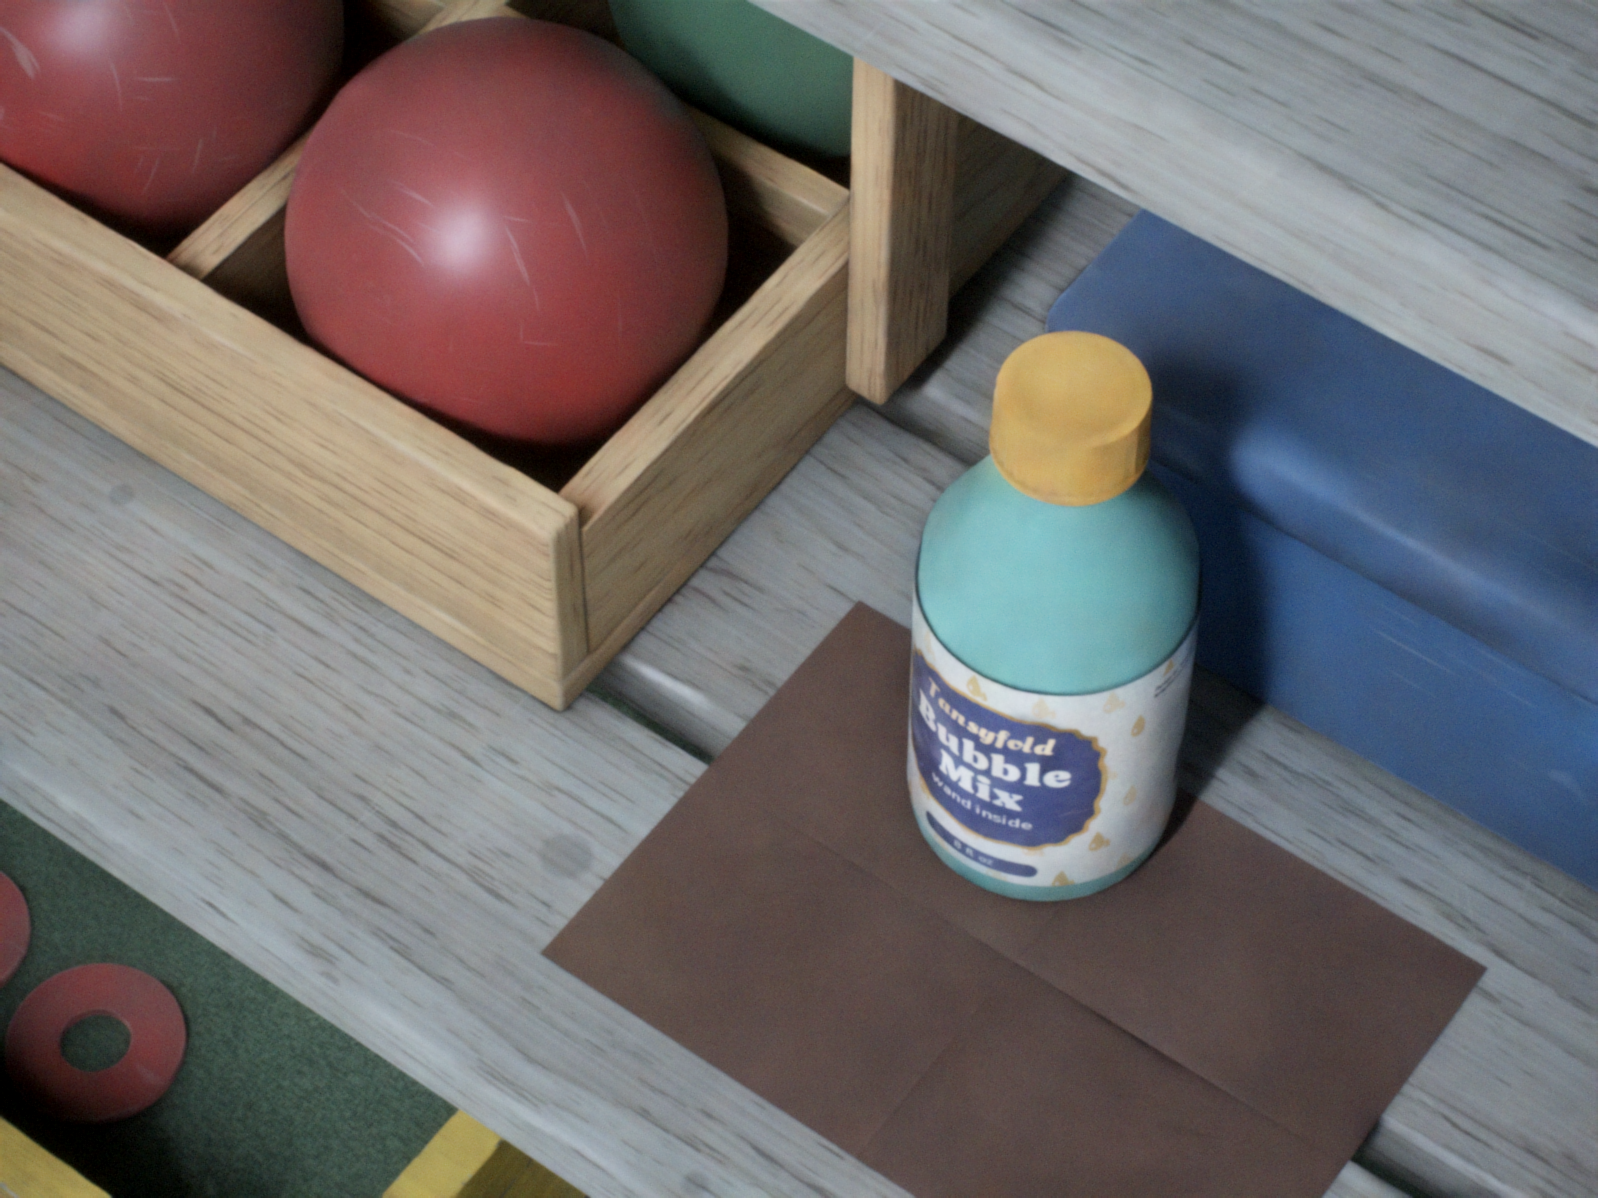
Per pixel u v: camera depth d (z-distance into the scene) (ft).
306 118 3.120
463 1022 2.836
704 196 2.948
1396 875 2.920
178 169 3.055
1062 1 1.631
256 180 3.080
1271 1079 2.810
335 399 2.899
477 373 2.885
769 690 3.022
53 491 3.138
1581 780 2.816
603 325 2.885
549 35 2.938
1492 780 2.885
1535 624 2.715
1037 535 2.616
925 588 2.702
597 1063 2.816
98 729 2.994
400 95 2.893
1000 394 2.564
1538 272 1.539
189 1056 4.376
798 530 3.119
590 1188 2.807
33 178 3.068
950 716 2.749
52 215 3.012
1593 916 2.899
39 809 2.991
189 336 2.961
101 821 2.943
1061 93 1.627
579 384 2.908
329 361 2.923
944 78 1.670
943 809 2.847
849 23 1.685
